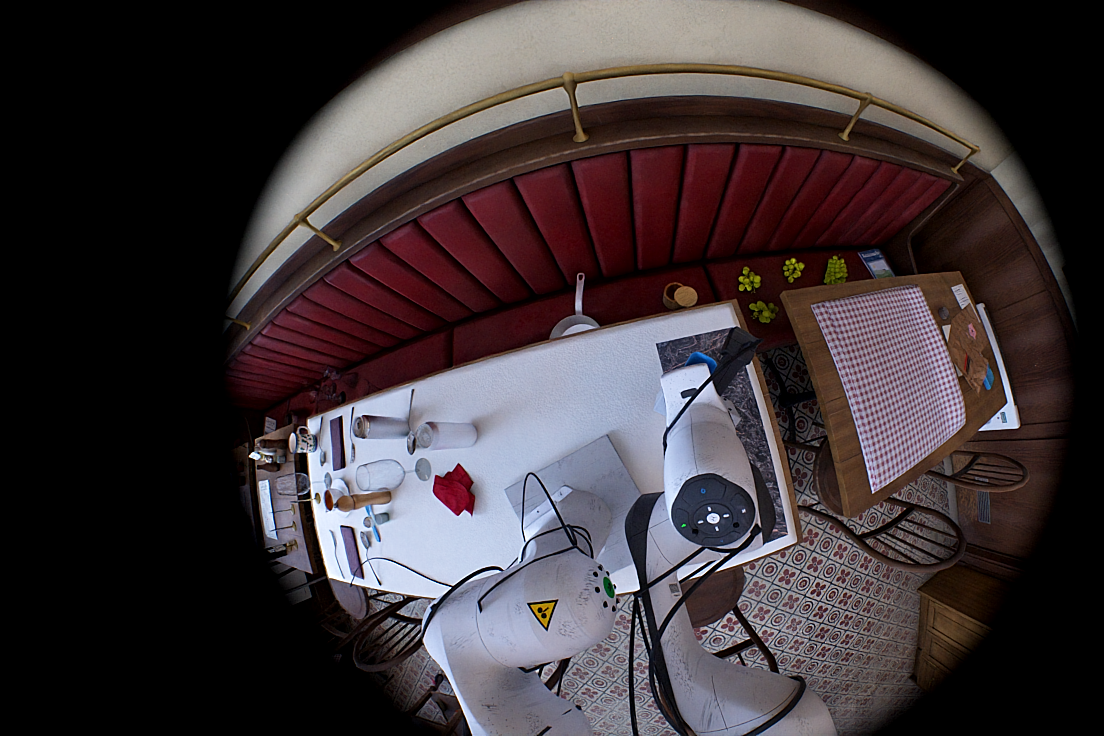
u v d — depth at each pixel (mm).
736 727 88
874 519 1173
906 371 606
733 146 508
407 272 599
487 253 663
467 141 403
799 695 98
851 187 653
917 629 930
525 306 970
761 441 571
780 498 541
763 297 970
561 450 568
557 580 183
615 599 203
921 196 677
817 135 480
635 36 284
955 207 809
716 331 631
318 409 857
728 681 126
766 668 969
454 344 937
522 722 93
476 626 150
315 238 376
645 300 963
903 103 376
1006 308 695
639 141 456
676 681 137
